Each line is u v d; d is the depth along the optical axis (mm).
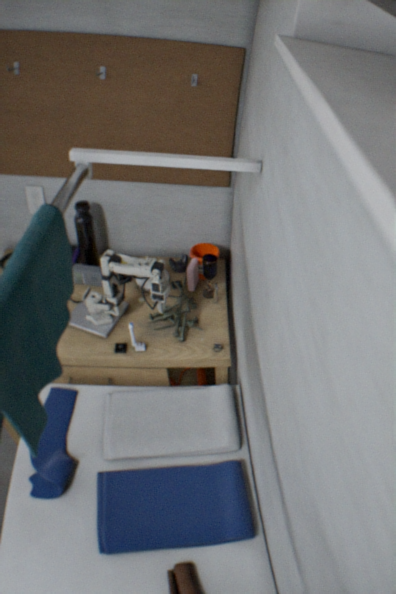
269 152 596
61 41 974
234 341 1292
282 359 443
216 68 1209
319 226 310
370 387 206
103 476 687
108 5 994
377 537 188
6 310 283
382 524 183
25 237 361
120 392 891
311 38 506
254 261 719
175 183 1338
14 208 1139
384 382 190
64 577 468
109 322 1077
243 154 1109
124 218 1331
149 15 1059
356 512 218
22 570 434
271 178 559
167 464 790
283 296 440
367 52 514
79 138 1132
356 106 251
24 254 343
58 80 1023
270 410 539
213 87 1234
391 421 181
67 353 942
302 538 366
